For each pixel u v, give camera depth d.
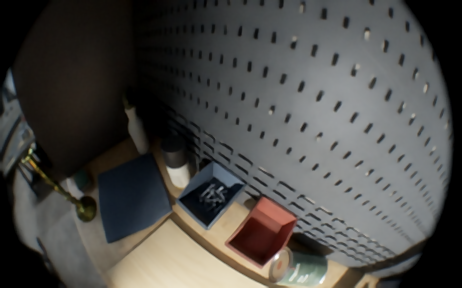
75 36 0.150
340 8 0.057
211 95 0.250
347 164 0.141
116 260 0.202
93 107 0.351
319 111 0.142
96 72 0.297
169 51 0.258
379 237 0.108
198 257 0.267
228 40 0.167
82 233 0.208
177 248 0.276
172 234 0.303
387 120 0.079
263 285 0.213
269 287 0.214
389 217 0.091
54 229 0.445
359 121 0.109
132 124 0.414
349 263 0.193
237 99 0.217
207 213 0.315
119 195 0.356
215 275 0.234
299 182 0.216
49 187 0.757
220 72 0.209
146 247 0.256
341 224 0.176
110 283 0.133
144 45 0.312
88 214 0.256
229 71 0.198
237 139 0.266
